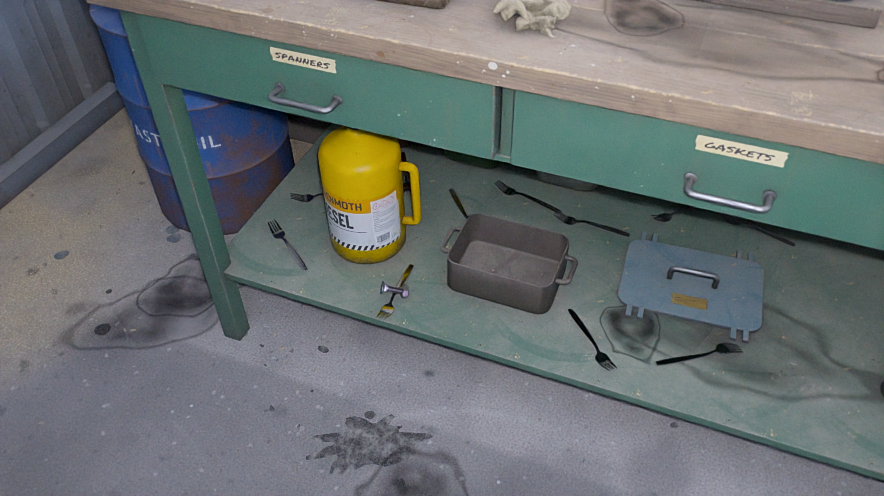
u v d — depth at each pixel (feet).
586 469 5.143
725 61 3.306
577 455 5.218
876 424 4.516
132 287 6.401
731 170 3.311
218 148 6.201
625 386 4.738
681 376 4.784
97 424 5.463
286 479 5.131
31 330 6.091
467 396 5.573
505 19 3.503
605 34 3.486
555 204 5.948
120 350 5.932
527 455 5.225
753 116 3.065
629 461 5.179
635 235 5.686
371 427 5.401
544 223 5.797
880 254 5.501
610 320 5.110
